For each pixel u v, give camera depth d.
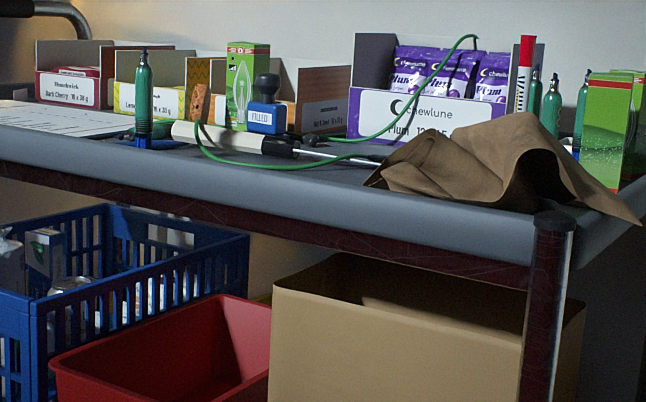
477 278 0.616
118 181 0.770
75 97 1.195
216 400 0.858
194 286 1.245
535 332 0.554
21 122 0.986
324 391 0.744
